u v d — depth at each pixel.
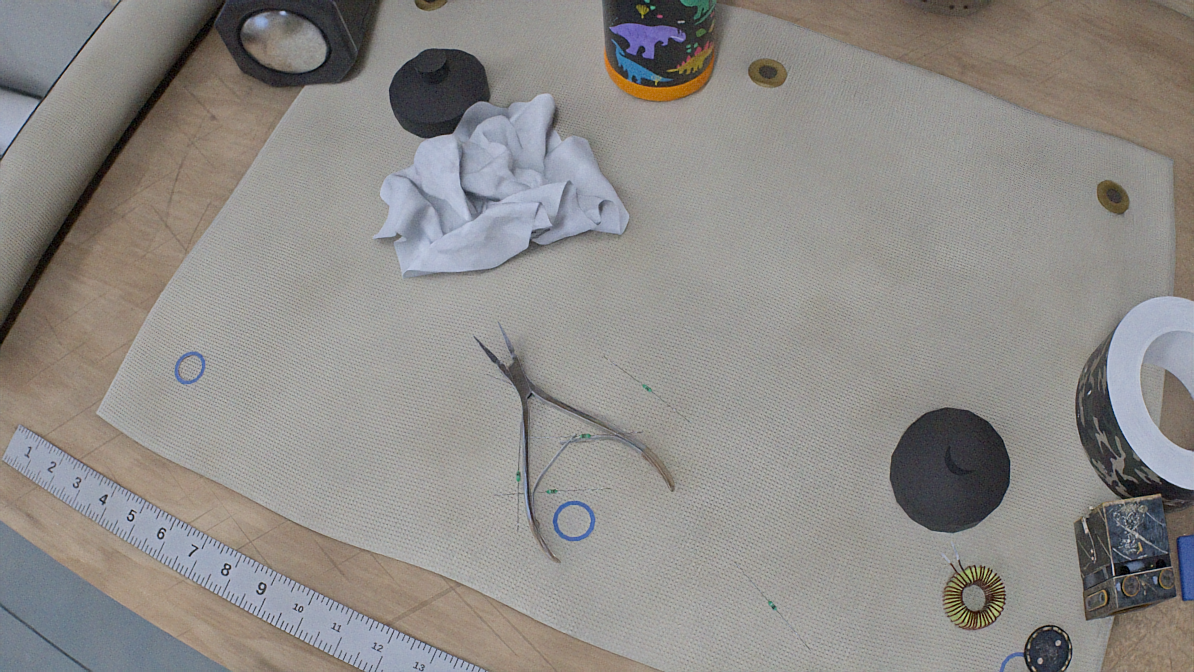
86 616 1.332
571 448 0.514
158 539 0.503
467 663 0.465
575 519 0.496
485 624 0.475
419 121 0.597
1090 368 0.490
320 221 0.592
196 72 0.667
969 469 0.446
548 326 0.548
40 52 1.656
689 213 0.576
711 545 0.485
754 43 0.636
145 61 0.618
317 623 0.478
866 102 0.608
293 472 0.517
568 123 0.613
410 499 0.507
